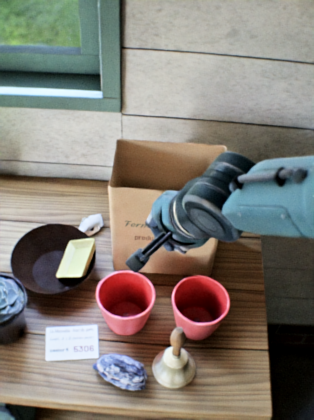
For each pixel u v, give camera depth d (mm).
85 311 1029
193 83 1036
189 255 1040
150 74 1024
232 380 948
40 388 918
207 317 1025
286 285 1595
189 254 1038
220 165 477
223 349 990
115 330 983
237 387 939
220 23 926
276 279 1571
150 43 968
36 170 1254
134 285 1003
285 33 933
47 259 1101
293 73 1002
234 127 1119
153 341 994
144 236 1000
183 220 524
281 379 1874
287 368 1904
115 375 909
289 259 1487
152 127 1131
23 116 1122
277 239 1416
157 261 1062
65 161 1225
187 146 985
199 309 1036
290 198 373
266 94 1046
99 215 1167
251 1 887
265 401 923
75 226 1168
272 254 1471
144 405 909
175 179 1056
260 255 1141
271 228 408
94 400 910
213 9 905
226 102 1069
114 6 896
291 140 1137
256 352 988
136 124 1127
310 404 1812
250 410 911
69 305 1036
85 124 1133
